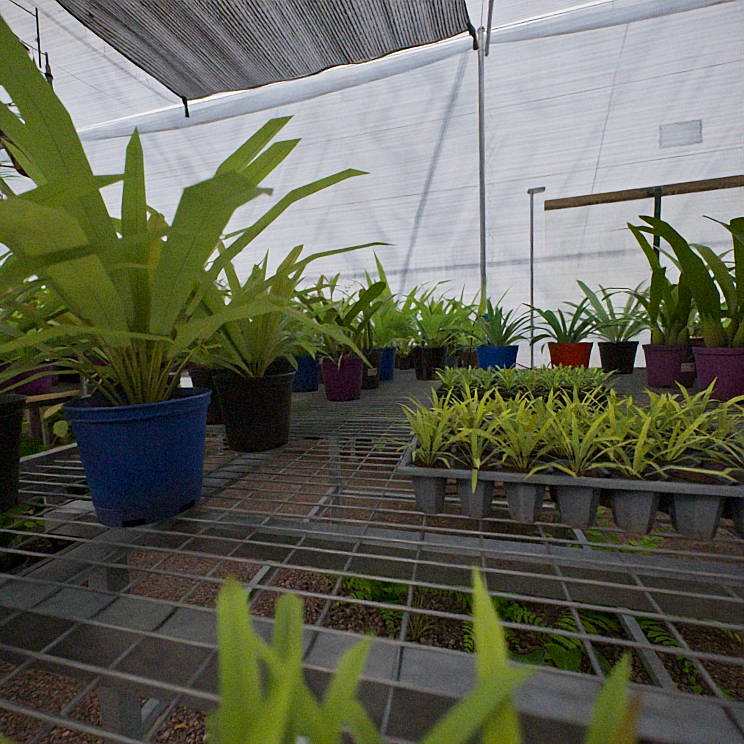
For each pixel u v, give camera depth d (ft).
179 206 0.725
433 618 4.155
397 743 0.502
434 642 3.832
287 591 0.813
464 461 1.165
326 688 0.642
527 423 1.219
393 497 5.267
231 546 1.699
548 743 0.552
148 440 1.094
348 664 0.272
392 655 0.661
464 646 3.769
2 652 0.854
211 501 7.455
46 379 4.998
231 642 0.313
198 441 1.240
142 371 1.229
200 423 1.243
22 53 0.722
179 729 3.081
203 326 0.944
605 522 6.044
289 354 2.509
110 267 0.937
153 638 0.733
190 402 1.170
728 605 1.215
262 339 2.027
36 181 1.107
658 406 1.217
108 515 1.118
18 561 4.977
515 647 3.720
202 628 0.743
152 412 1.080
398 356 10.164
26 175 5.285
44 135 0.841
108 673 0.629
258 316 1.993
